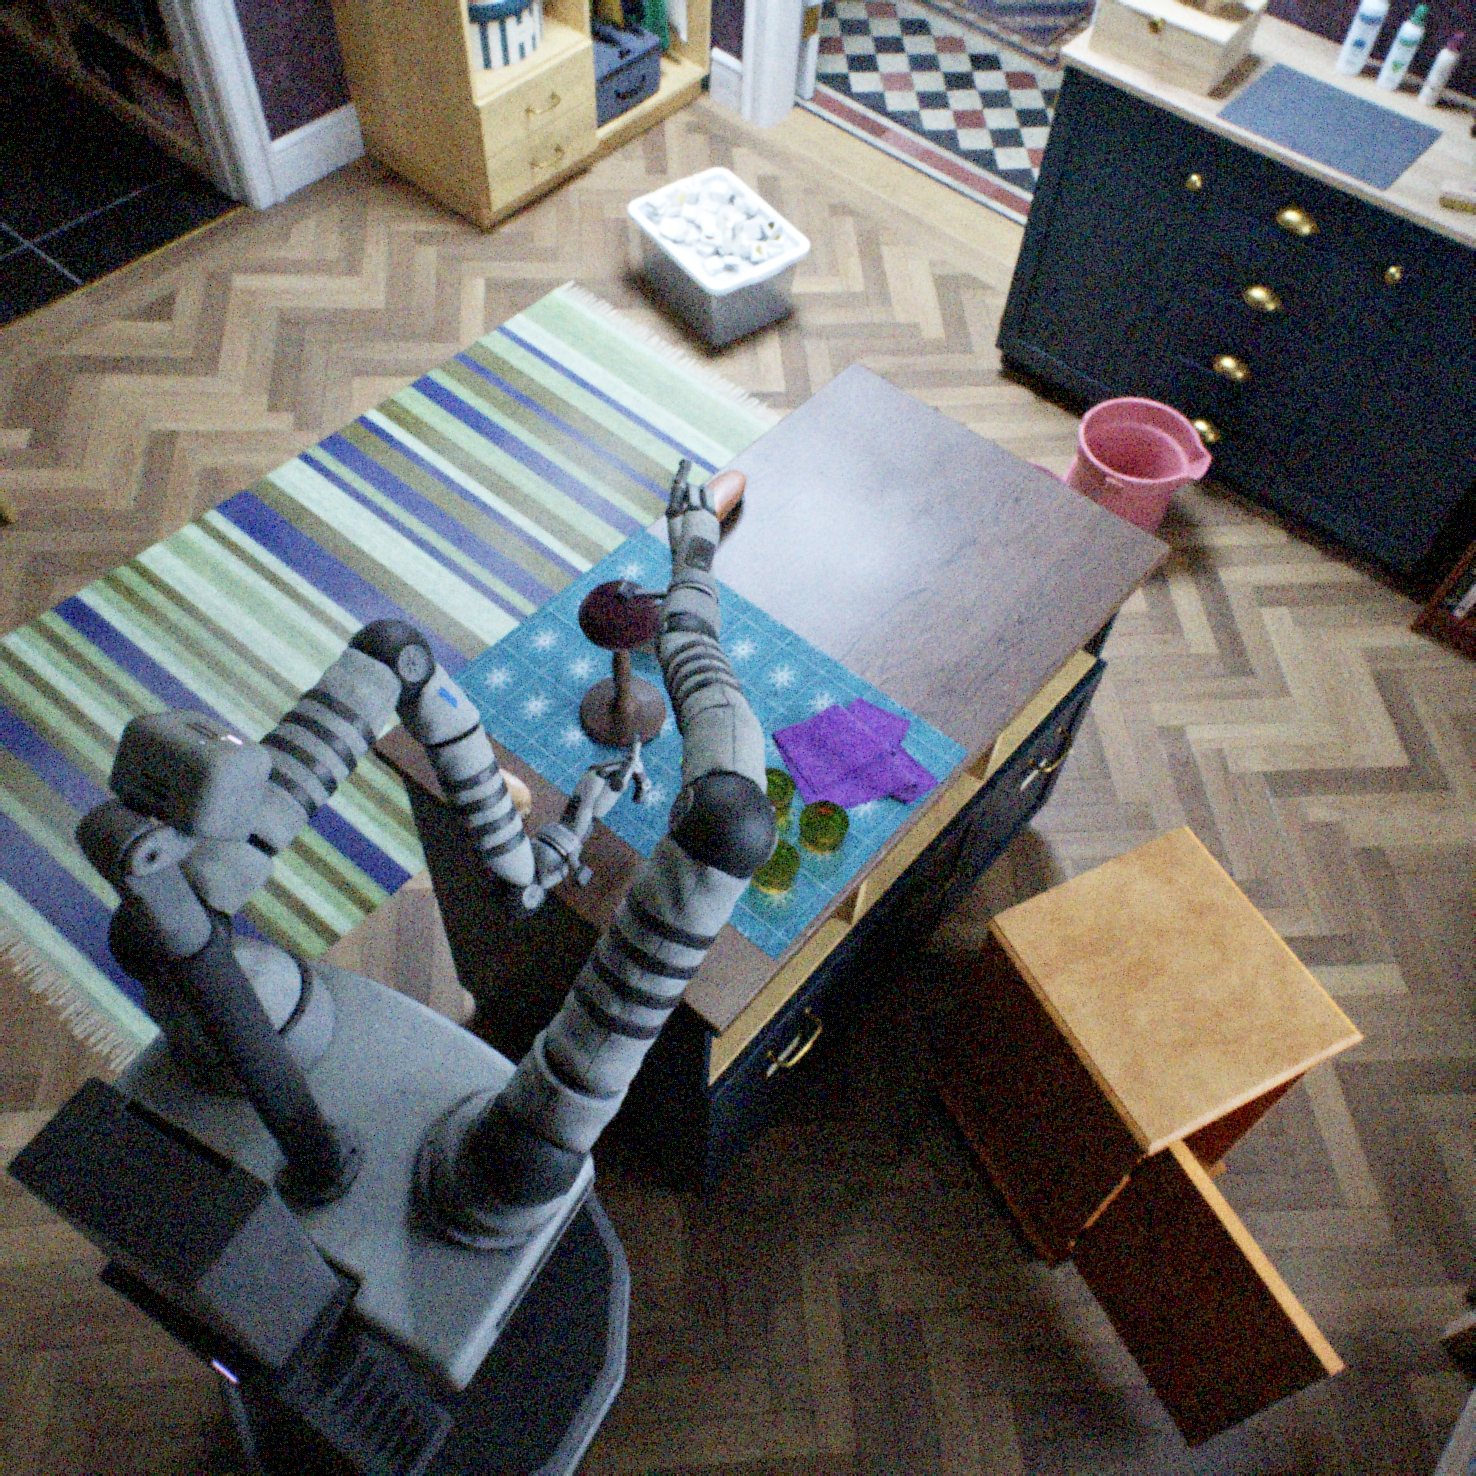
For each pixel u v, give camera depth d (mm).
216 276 4058
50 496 3554
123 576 3417
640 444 3775
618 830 2044
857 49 4902
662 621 1648
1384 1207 2713
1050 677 2256
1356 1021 2926
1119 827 3163
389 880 2986
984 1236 2634
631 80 4385
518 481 3673
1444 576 3646
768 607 2303
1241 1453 2461
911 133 4647
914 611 2314
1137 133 3302
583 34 4111
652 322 4064
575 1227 2348
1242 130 3129
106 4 4028
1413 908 3085
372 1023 1694
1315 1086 2840
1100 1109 2133
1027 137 4663
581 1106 1359
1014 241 4352
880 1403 2467
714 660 1526
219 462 3654
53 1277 2524
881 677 2232
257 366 3863
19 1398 2419
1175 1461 2447
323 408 3788
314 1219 1564
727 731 1379
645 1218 2619
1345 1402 2517
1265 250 3267
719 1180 2570
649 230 3927
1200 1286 2114
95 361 3833
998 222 4402
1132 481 3427
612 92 4347
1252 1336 2030
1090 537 2429
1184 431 3562
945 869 2639
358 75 4198
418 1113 1634
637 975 1327
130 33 4101
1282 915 3057
